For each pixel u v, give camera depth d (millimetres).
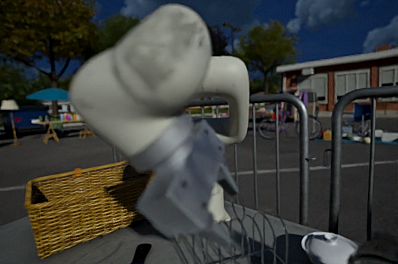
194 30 207
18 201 2572
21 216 2190
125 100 165
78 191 675
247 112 483
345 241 385
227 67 389
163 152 191
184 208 180
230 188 291
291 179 2935
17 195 2766
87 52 25081
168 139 191
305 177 905
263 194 2484
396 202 2124
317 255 362
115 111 172
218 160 257
